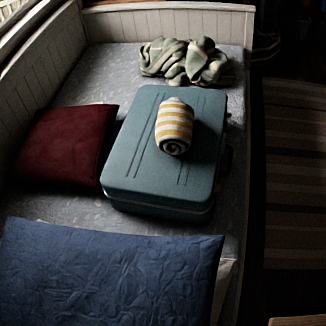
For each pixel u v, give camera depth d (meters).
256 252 1.333
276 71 2.141
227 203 0.936
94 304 0.541
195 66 1.214
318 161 1.598
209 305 0.568
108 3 1.502
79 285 0.568
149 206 0.870
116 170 0.867
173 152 0.831
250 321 1.124
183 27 1.498
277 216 1.428
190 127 0.839
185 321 0.526
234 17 1.383
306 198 1.465
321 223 1.363
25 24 1.106
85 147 1.007
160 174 0.843
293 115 1.836
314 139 1.699
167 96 1.041
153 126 0.959
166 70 1.284
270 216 1.433
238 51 1.444
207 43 1.233
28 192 1.035
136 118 0.989
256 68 2.023
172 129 0.805
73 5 1.400
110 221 0.937
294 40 2.423
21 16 1.162
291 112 1.854
